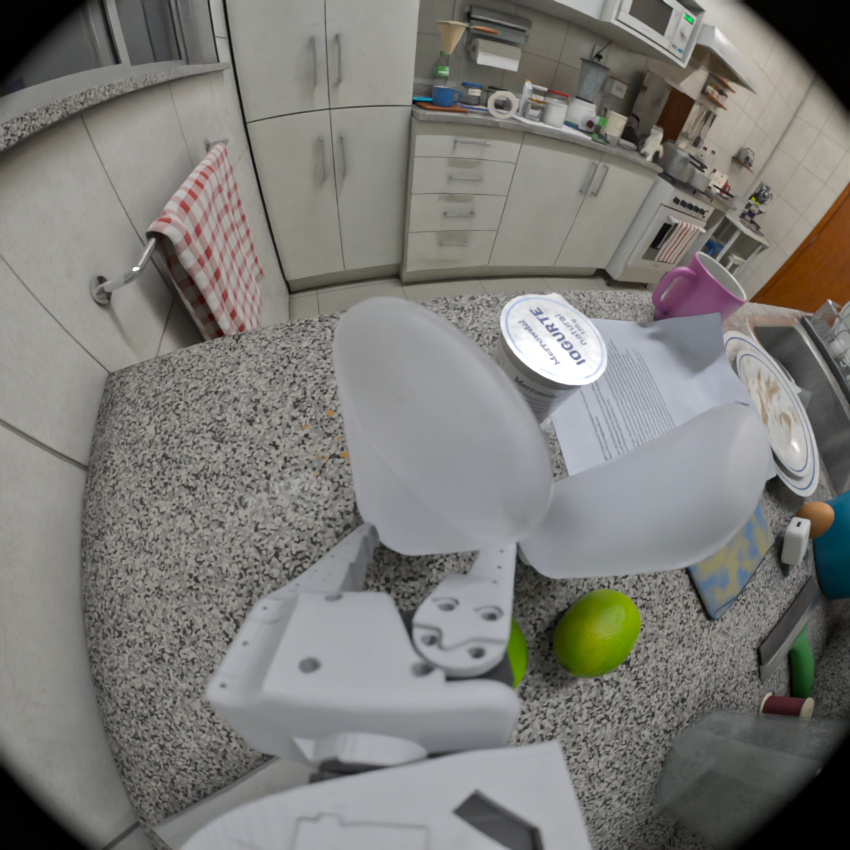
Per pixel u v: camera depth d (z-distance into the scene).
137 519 0.166
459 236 1.304
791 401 0.249
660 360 0.267
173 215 0.259
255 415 0.210
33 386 0.126
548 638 0.155
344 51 0.547
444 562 0.175
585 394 0.237
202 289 0.331
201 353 0.232
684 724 0.115
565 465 0.208
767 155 1.034
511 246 1.411
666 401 0.243
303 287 1.499
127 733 0.093
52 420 0.145
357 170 0.976
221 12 0.295
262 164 0.838
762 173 1.201
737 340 0.287
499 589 0.067
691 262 0.229
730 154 1.153
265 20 0.379
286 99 0.649
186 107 0.311
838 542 0.137
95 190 0.168
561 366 0.152
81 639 0.116
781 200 1.156
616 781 0.100
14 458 0.104
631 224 1.371
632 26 0.424
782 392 0.257
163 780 0.082
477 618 0.056
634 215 1.277
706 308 0.229
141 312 0.282
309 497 0.187
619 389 0.243
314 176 0.951
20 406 0.113
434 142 0.872
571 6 0.428
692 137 1.062
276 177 0.904
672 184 1.010
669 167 0.988
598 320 0.283
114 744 0.085
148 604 0.142
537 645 0.153
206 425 0.203
